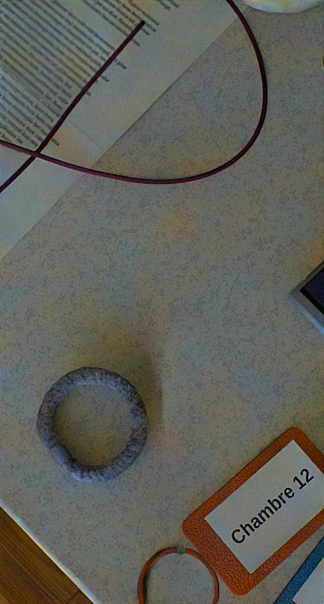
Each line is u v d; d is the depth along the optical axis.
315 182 0.502
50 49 0.524
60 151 0.508
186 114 0.513
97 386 0.475
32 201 0.501
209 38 0.525
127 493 0.461
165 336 0.481
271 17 0.529
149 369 0.477
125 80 0.519
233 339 0.480
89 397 0.473
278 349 0.479
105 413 0.471
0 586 1.139
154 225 0.497
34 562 1.145
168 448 0.466
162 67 0.520
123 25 0.528
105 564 0.452
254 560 0.448
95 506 0.459
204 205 0.500
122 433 0.468
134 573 0.451
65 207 0.500
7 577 1.141
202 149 0.508
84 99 0.516
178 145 0.509
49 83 0.519
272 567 0.448
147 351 0.479
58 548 0.454
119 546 0.454
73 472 0.455
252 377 0.475
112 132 0.511
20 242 0.495
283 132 0.510
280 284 0.488
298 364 0.476
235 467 0.463
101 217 0.498
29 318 0.484
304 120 0.512
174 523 0.457
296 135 0.509
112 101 0.515
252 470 0.460
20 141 0.510
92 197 0.501
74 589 1.137
